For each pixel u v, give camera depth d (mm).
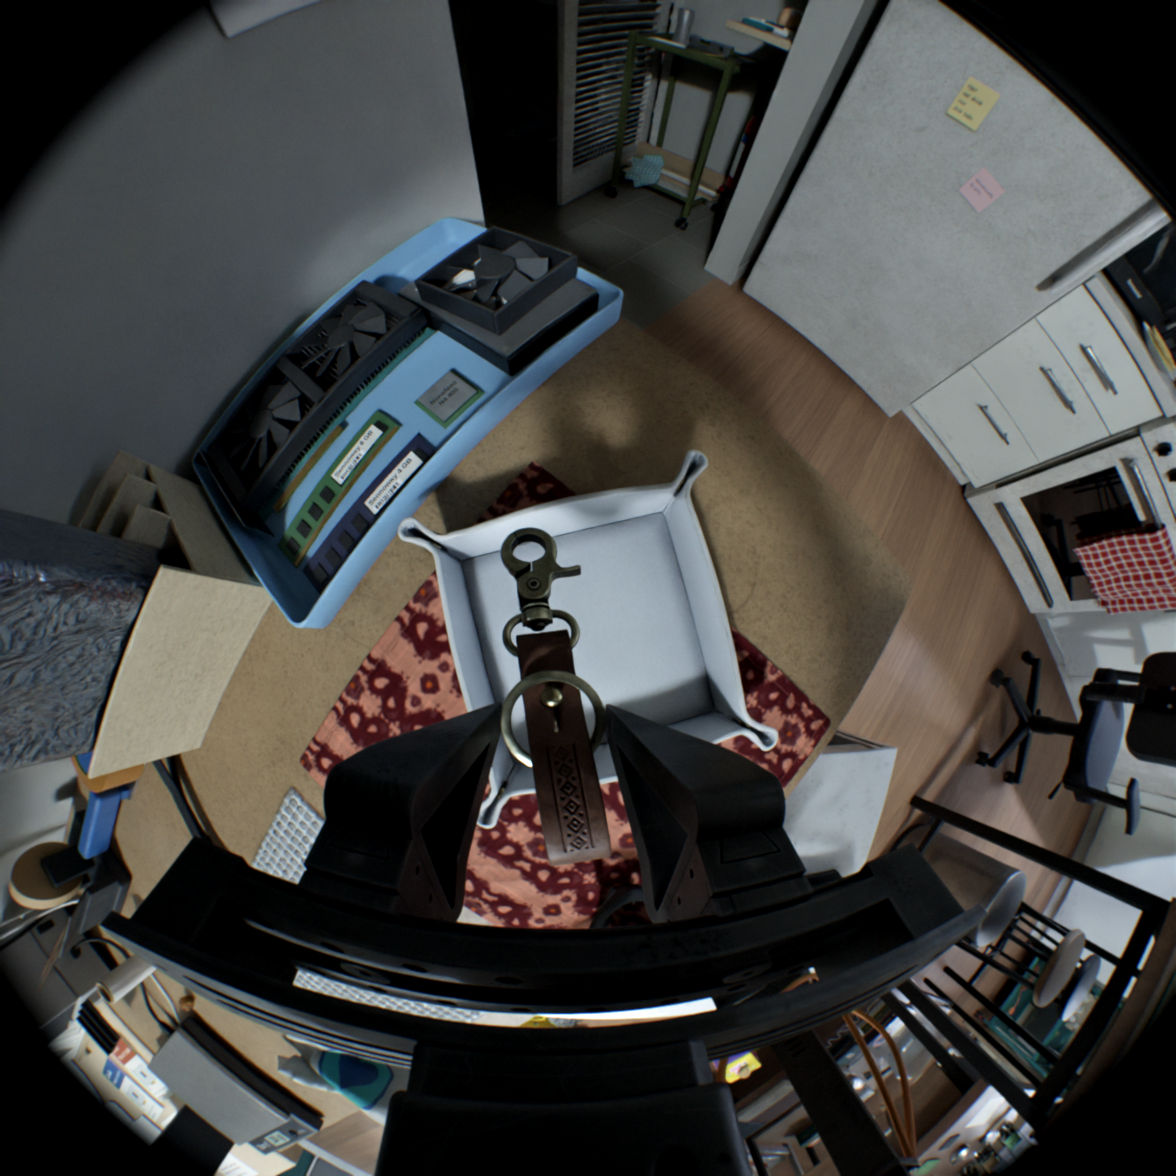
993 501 987
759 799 66
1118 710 591
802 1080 127
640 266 1163
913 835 955
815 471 284
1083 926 718
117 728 125
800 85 366
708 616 242
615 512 251
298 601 241
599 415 276
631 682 253
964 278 507
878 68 240
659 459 275
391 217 230
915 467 1154
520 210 1178
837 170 505
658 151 1008
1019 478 832
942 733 1056
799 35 264
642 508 254
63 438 105
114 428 141
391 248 263
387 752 76
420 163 195
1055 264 303
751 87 603
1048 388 551
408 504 241
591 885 240
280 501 245
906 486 1139
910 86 236
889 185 452
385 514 225
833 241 713
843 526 281
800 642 269
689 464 243
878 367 988
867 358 995
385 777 64
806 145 546
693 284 1167
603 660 254
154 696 153
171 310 131
